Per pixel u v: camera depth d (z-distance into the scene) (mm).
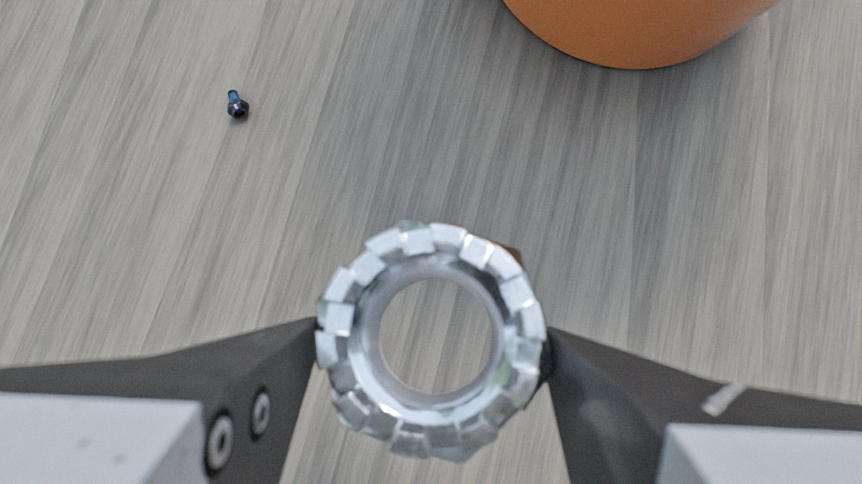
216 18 315
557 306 289
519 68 317
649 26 261
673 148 310
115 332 278
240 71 309
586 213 300
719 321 291
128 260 285
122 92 304
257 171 298
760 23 329
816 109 319
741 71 322
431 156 304
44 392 62
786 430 60
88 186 293
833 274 299
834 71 324
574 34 290
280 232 292
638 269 295
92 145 297
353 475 269
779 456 52
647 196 304
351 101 308
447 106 310
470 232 296
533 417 277
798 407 65
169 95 305
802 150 313
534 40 321
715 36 278
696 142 312
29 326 277
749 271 297
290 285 286
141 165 296
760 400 67
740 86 320
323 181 298
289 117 305
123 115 301
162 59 309
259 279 286
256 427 74
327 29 317
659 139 311
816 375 287
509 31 321
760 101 318
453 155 304
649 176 306
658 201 303
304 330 103
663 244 299
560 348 101
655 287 294
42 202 290
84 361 72
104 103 302
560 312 289
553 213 300
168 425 53
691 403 65
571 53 310
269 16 317
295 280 287
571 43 300
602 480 75
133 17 314
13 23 310
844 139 316
